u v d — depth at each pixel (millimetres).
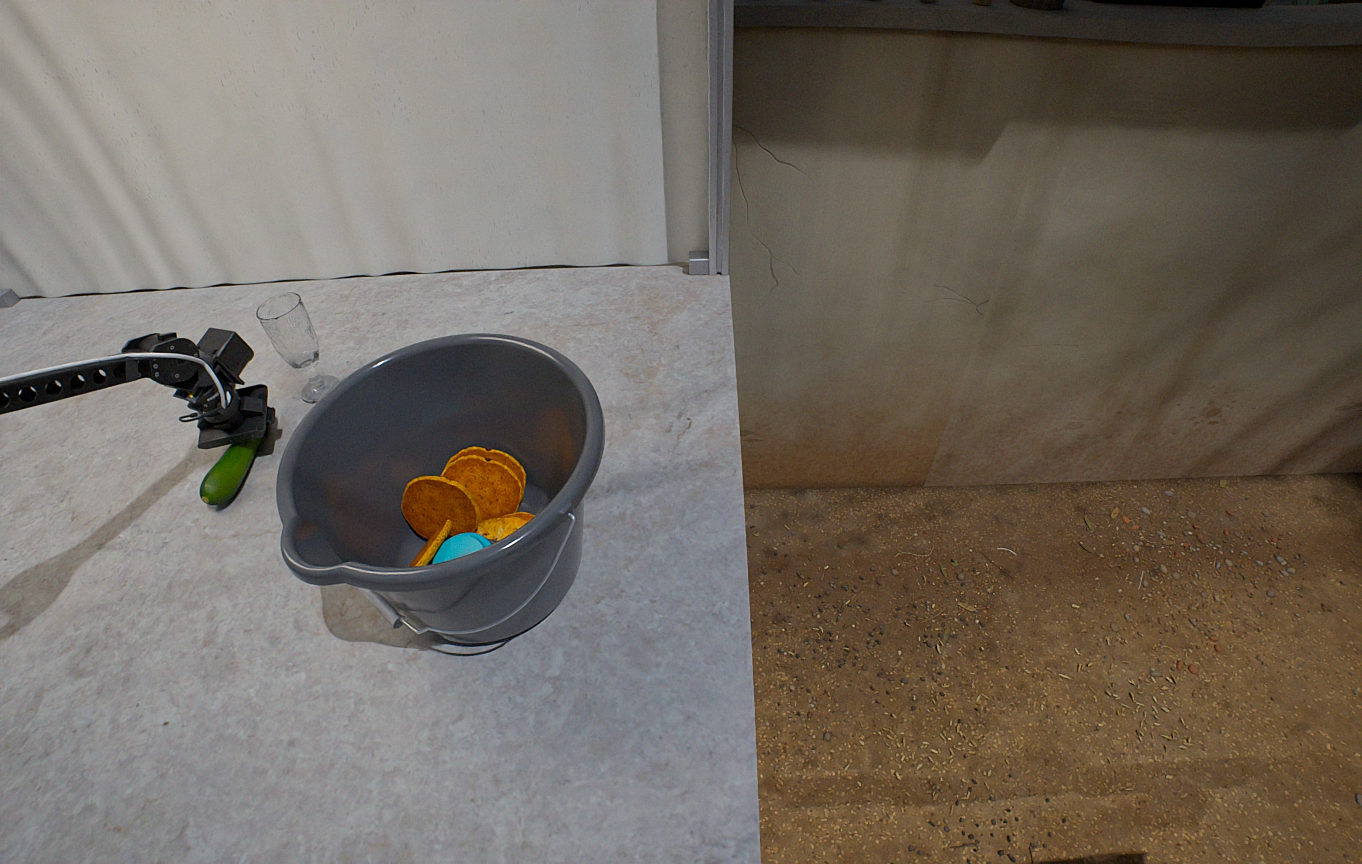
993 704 1438
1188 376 1596
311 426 666
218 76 1041
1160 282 1394
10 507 896
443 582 528
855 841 1244
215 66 1028
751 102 1168
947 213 1309
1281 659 1442
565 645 728
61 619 749
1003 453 1829
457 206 1237
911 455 1843
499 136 1137
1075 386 1636
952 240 1354
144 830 569
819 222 1340
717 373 1063
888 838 1243
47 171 1170
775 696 1496
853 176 1264
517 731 654
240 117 1096
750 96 1160
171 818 578
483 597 612
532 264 1332
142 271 1351
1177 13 1056
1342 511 1758
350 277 1459
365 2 964
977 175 1245
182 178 1183
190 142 1128
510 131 1132
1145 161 1193
